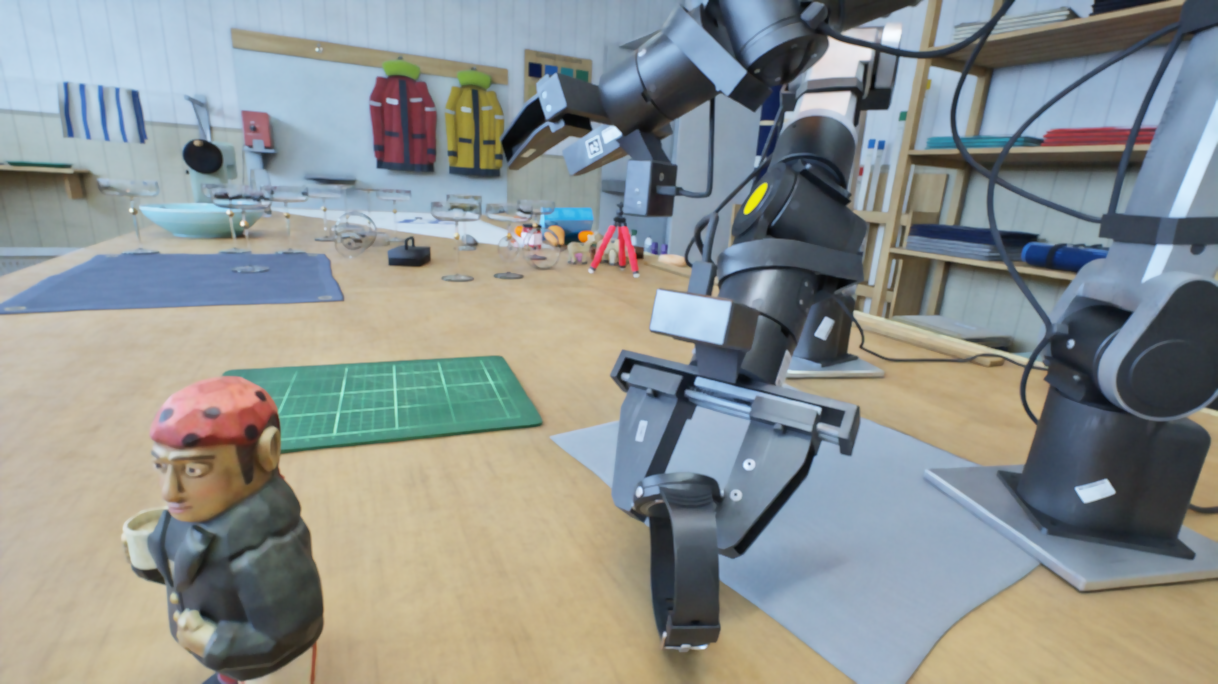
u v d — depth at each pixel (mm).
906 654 291
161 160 3803
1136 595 350
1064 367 402
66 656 261
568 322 930
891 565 362
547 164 4956
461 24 4366
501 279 1276
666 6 5037
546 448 491
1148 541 383
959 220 2988
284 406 533
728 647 290
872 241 3456
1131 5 1929
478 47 4462
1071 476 394
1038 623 321
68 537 341
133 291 944
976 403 672
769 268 344
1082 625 322
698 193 417
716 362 317
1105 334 374
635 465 326
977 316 2939
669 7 5052
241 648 193
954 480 459
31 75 3428
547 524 384
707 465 477
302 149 4128
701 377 343
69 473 408
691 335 272
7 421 478
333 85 4104
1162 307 340
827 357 761
